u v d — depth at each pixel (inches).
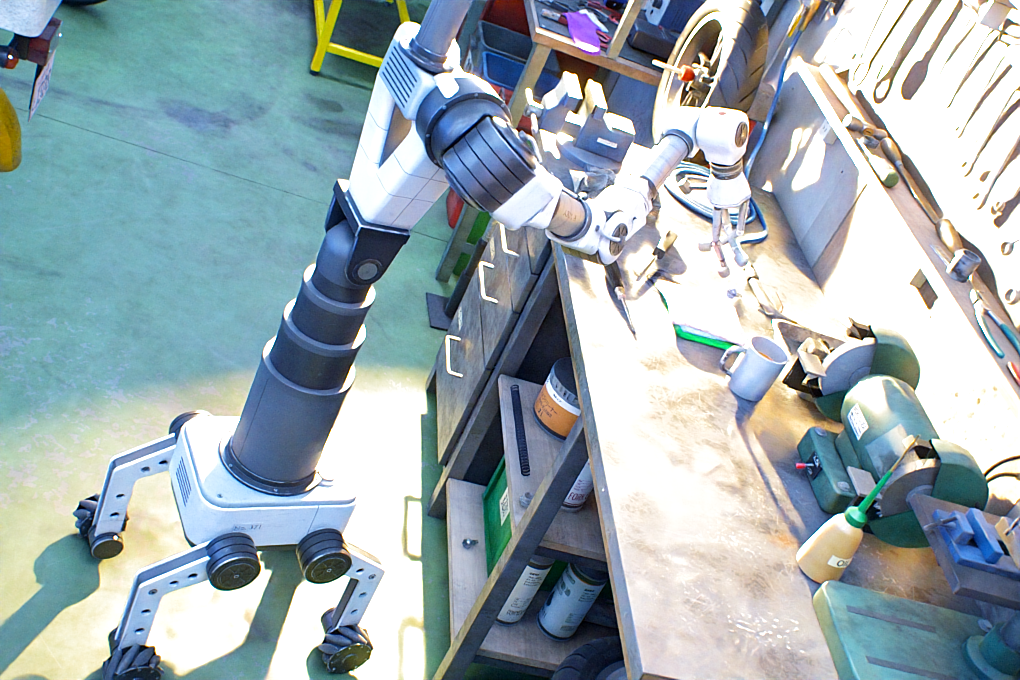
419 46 68.88
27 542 93.00
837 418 83.69
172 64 162.30
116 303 119.08
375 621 100.24
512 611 97.18
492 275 111.63
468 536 104.74
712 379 85.25
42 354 109.52
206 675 89.90
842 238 104.25
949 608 74.73
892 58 99.57
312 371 79.71
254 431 82.92
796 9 125.99
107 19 164.93
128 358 113.52
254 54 174.55
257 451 83.42
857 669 64.46
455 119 66.72
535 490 92.71
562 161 104.49
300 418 81.48
